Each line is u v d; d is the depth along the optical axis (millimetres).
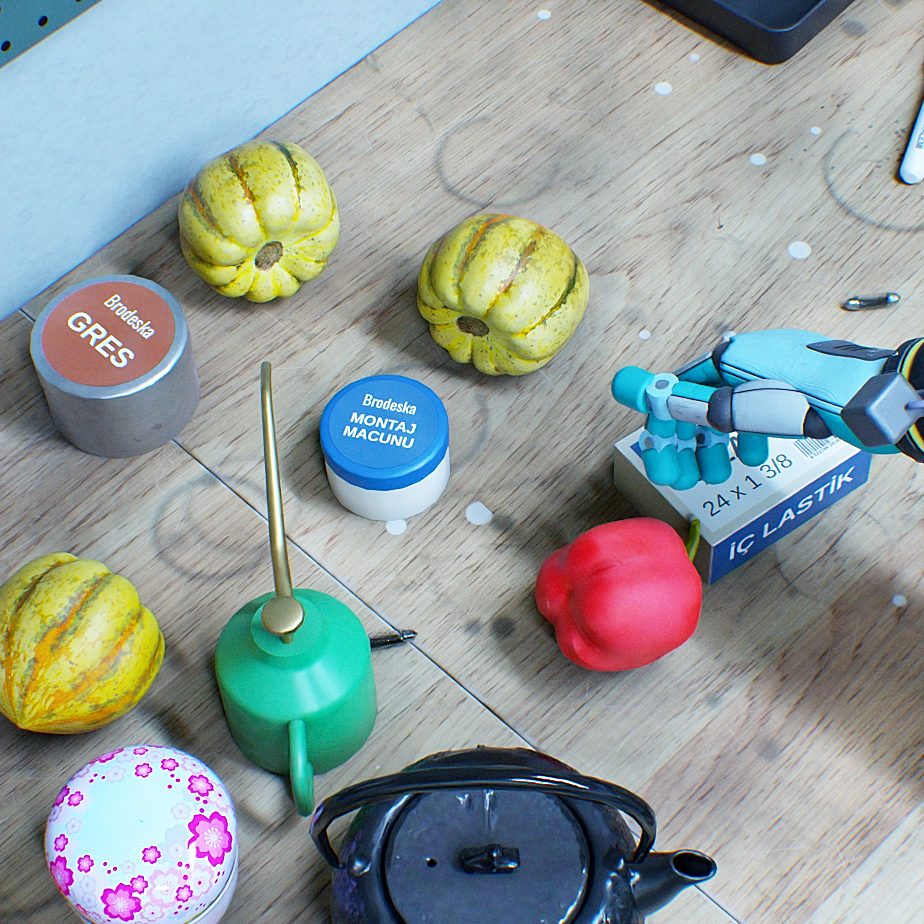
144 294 1332
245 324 1394
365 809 1120
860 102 1480
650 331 1379
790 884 1171
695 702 1233
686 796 1202
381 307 1398
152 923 1109
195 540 1306
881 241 1412
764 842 1185
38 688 1177
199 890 1109
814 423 1112
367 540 1301
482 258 1299
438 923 1077
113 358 1306
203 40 1394
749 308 1386
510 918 1077
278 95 1481
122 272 1422
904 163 1432
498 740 1225
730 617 1263
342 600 1279
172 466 1336
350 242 1429
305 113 1493
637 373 1161
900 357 1086
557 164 1459
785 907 1164
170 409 1327
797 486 1262
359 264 1418
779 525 1277
